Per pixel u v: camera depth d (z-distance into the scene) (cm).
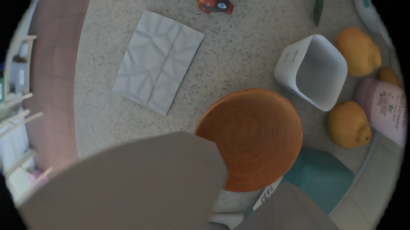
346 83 17.2
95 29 15.5
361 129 12.2
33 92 106.5
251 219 6.7
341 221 22.1
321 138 20.2
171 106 18.9
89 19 14.9
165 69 17.2
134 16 15.3
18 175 98.9
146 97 18.1
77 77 17.6
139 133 20.2
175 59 16.8
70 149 127.4
